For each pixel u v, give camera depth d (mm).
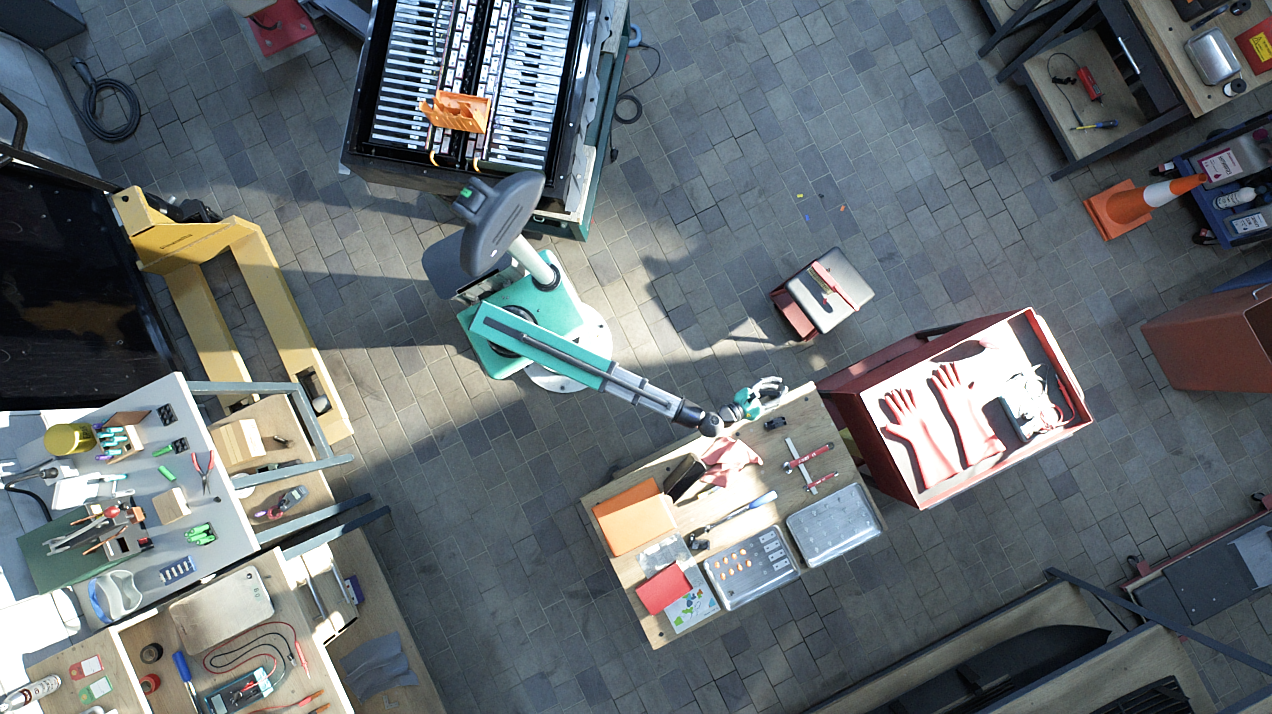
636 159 2799
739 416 1481
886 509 2699
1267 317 2528
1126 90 2619
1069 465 2713
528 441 2716
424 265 1509
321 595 2012
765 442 1922
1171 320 2593
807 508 1869
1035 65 2625
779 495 1911
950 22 2845
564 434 2717
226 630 1793
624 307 2755
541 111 1949
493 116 1938
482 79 1951
